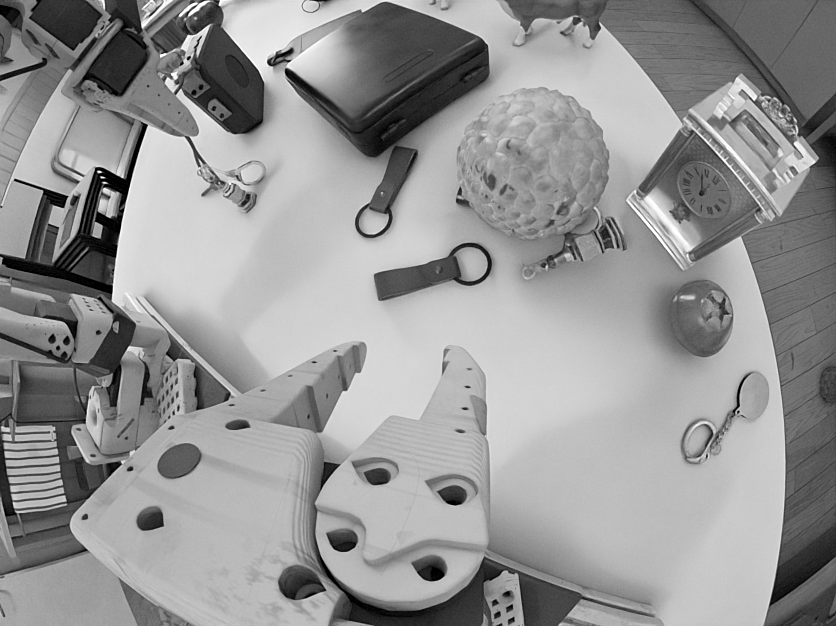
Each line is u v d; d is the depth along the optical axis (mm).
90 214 938
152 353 196
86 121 1212
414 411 212
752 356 155
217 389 212
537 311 203
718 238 132
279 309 251
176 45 1396
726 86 94
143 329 178
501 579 139
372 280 235
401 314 225
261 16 388
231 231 282
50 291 1154
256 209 278
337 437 221
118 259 347
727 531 135
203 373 218
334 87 220
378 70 213
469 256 221
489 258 213
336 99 217
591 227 203
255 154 295
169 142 364
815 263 631
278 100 306
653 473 164
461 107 244
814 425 549
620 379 182
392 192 234
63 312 124
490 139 133
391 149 252
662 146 196
